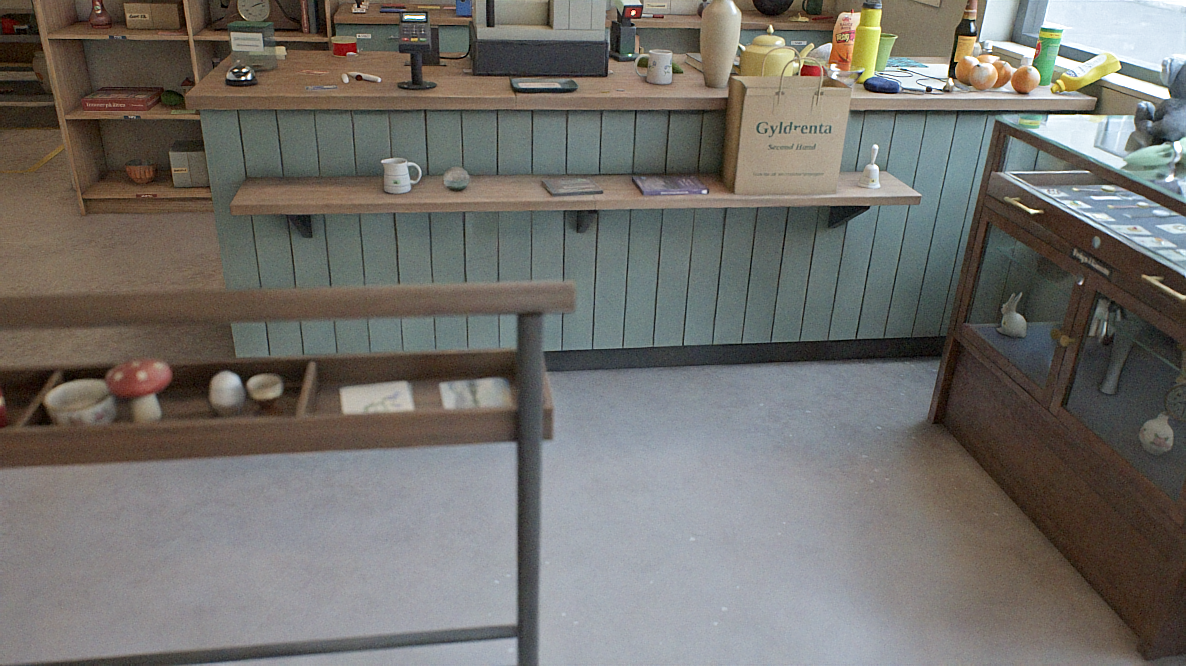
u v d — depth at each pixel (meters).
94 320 1.172
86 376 1.451
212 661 1.450
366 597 2.086
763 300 3.016
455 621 2.029
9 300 1.159
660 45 4.680
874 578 2.203
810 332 3.096
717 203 2.578
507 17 2.841
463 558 2.216
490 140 2.654
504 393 1.505
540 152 2.691
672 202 2.557
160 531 2.267
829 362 3.195
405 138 2.616
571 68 2.829
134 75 4.377
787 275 2.988
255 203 2.395
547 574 2.175
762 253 2.940
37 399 1.360
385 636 1.494
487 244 2.790
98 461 1.310
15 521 2.282
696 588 2.150
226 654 1.453
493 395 1.498
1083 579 2.225
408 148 2.629
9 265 3.704
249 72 2.557
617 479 2.529
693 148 2.754
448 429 1.372
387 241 2.740
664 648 1.979
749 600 2.120
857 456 2.673
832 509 2.441
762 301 3.017
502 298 1.243
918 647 2.007
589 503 2.428
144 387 1.336
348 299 1.214
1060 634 2.057
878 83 2.778
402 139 2.616
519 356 1.296
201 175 4.339
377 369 1.520
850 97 2.529
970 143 2.880
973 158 2.904
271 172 2.602
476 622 2.028
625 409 2.864
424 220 2.729
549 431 1.400
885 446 2.726
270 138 2.561
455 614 2.048
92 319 1.170
